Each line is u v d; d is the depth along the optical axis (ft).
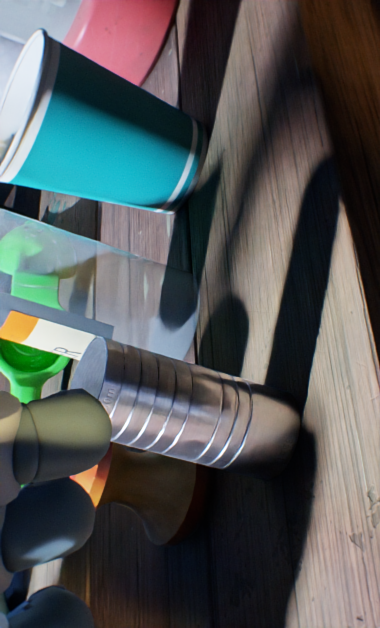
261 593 1.306
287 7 1.779
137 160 1.859
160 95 2.296
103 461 1.415
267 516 1.349
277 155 1.643
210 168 1.889
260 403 1.323
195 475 1.476
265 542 1.334
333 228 1.411
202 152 1.921
